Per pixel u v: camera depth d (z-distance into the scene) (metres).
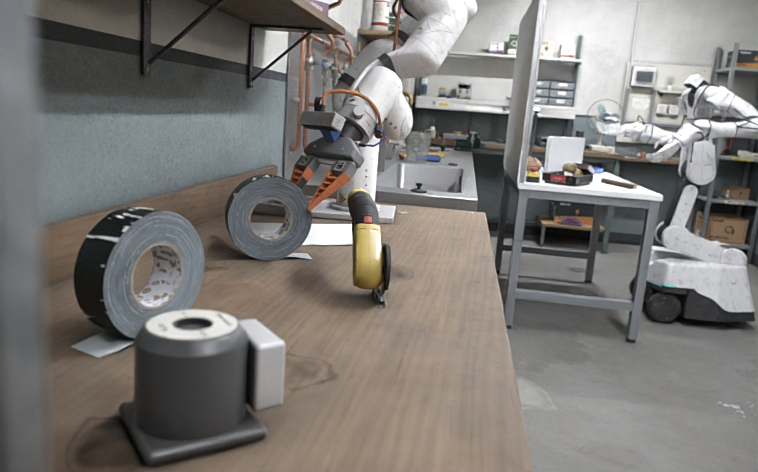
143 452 0.459
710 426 2.548
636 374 3.024
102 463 0.458
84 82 0.911
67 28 0.860
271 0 1.160
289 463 0.476
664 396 2.799
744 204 5.725
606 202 3.335
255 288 0.908
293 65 1.936
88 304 0.646
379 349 0.714
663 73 5.958
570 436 2.379
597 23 5.990
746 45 5.854
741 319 3.803
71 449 0.473
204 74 1.318
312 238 1.268
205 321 0.511
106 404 0.544
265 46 1.686
